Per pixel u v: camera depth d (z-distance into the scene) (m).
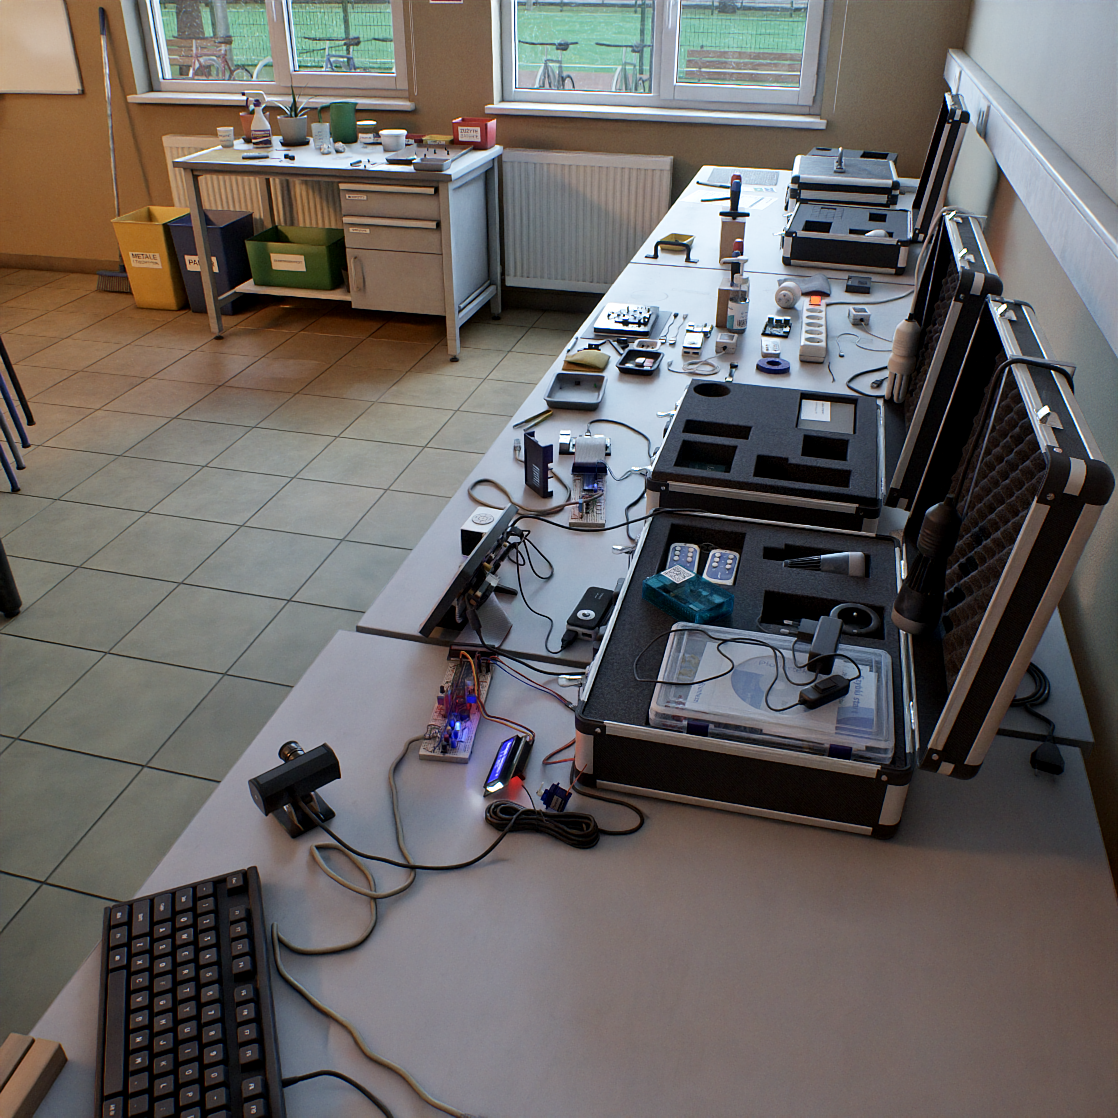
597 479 1.653
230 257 4.604
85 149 4.980
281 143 4.304
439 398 3.874
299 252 4.378
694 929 0.911
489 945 0.895
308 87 4.673
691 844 0.998
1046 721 1.151
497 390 3.945
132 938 0.879
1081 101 1.775
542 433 1.826
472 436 3.579
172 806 2.045
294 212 4.770
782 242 2.864
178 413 3.747
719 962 0.881
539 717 1.160
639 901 0.938
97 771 2.129
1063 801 1.047
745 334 2.293
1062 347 1.698
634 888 0.951
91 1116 0.756
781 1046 0.812
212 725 2.259
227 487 3.241
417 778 1.075
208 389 3.948
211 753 2.180
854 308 2.374
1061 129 1.914
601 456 1.664
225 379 4.038
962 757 0.923
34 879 1.880
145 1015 0.810
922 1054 0.806
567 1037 0.819
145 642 2.524
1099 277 1.317
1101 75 1.653
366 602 2.683
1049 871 0.967
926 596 1.090
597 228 4.454
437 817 1.027
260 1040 0.793
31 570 2.809
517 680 1.218
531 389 3.955
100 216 5.153
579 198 4.407
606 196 4.376
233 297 4.502
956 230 1.396
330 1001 0.846
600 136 4.346
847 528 1.417
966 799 1.050
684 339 2.203
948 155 2.526
